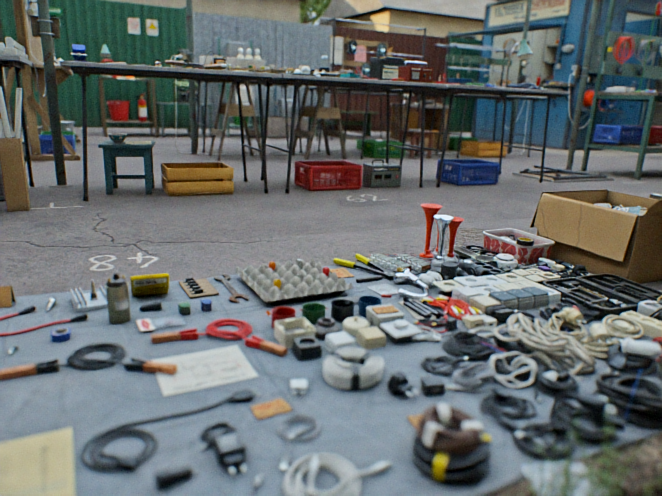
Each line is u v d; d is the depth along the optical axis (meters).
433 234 2.517
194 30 7.852
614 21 7.689
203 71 2.942
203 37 7.930
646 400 1.030
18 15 4.152
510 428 1.010
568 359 1.313
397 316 1.426
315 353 1.256
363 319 1.443
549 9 7.965
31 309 1.448
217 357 1.247
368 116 9.106
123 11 7.399
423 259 2.096
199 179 3.493
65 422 0.983
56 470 0.857
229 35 8.070
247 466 0.886
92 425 0.977
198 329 1.393
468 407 1.085
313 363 1.239
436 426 0.875
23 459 0.879
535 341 1.253
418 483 0.864
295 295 1.580
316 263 2.000
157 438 0.948
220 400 1.075
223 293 1.653
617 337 1.438
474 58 6.412
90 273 1.789
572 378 1.175
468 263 1.917
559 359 1.255
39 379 1.123
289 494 0.818
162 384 1.122
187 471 0.847
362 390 1.133
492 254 2.121
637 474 0.912
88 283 1.697
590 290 1.780
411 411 1.064
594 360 1.215
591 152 7.758
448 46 6.227
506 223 2.819
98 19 7.288
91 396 1.069
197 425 0.990
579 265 1.957
